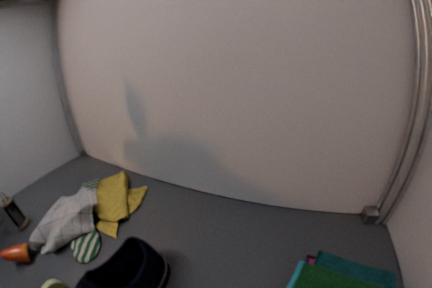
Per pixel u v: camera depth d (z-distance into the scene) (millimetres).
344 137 200
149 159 427
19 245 133
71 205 262
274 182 287
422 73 90
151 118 356
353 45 145
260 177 296
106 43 327
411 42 92
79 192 378
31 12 285
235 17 197
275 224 265
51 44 456
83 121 569
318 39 165
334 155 218
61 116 595
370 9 108
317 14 149
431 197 84
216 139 303
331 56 167
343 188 229
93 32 334
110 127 463
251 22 192
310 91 200
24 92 389
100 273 131
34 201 332
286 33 180
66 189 413
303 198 273
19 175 385
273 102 231
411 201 126
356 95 170
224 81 250
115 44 315
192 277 188
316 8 146
